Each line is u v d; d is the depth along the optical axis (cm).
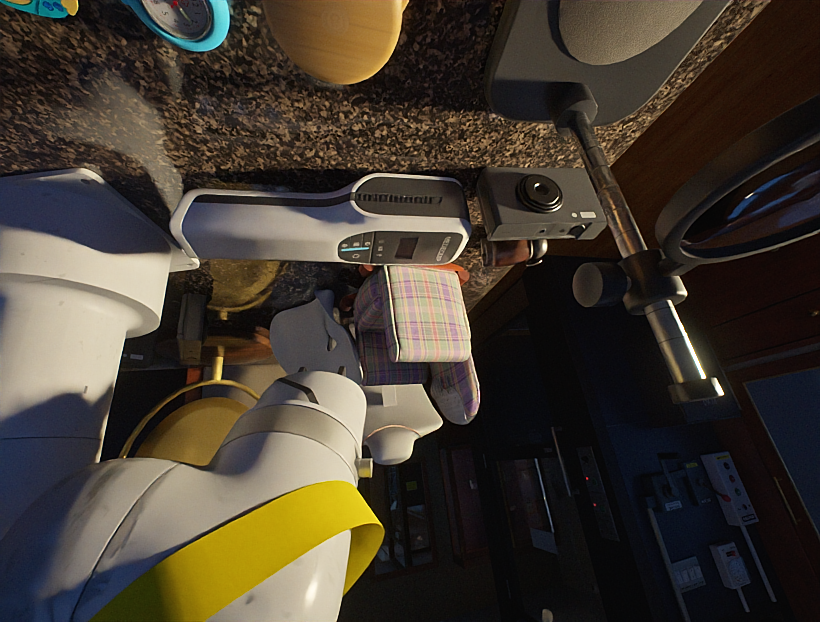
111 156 23.3
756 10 20.1
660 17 18.3
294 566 11.7
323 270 40.0
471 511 391.3
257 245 24.8
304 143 24.3
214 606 10.1
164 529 11.5
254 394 55.8
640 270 16.6
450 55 20.2
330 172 27.0
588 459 159.7
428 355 34.0
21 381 21.4
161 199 27.3
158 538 11.3
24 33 16.7
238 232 23.5
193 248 24.4
